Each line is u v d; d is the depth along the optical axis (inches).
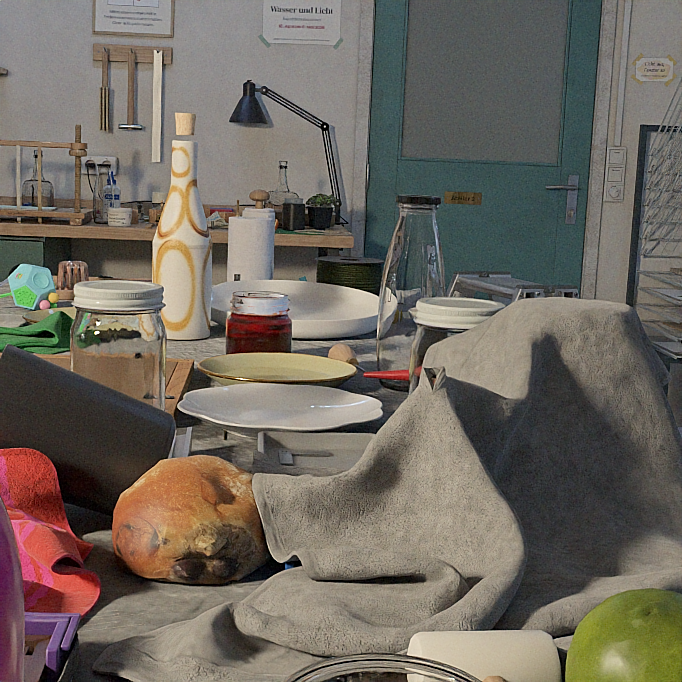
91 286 38.83
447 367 34.73
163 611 25.50
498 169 190.06
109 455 29.70
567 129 189.86
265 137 186.40
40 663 21.40
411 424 28.22
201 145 185.87
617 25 187.67
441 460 27.75
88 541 29.73
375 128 187.59
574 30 187.45
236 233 111.40
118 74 183.24
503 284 149.07
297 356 53.42
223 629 23.34
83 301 38.24
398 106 187.31
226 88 184.77
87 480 29.73
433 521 27.60
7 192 184.83
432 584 25.47
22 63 181.93
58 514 29.78
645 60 188.80
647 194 192.33
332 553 25.55
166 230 59.87
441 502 27.52
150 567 26.78
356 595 24.92
